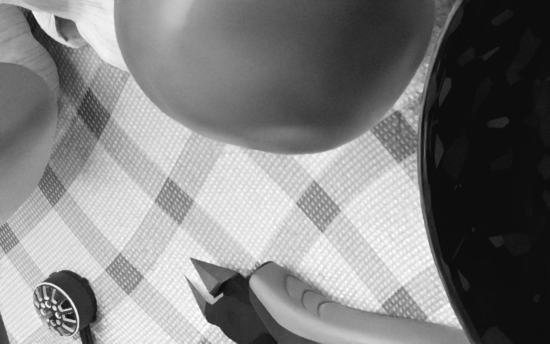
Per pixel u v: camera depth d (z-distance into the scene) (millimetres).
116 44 295
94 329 409
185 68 241
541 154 241
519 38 228
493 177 237
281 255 345
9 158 170
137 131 364
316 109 241
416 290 319
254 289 337
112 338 405
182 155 356
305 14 233
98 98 370
